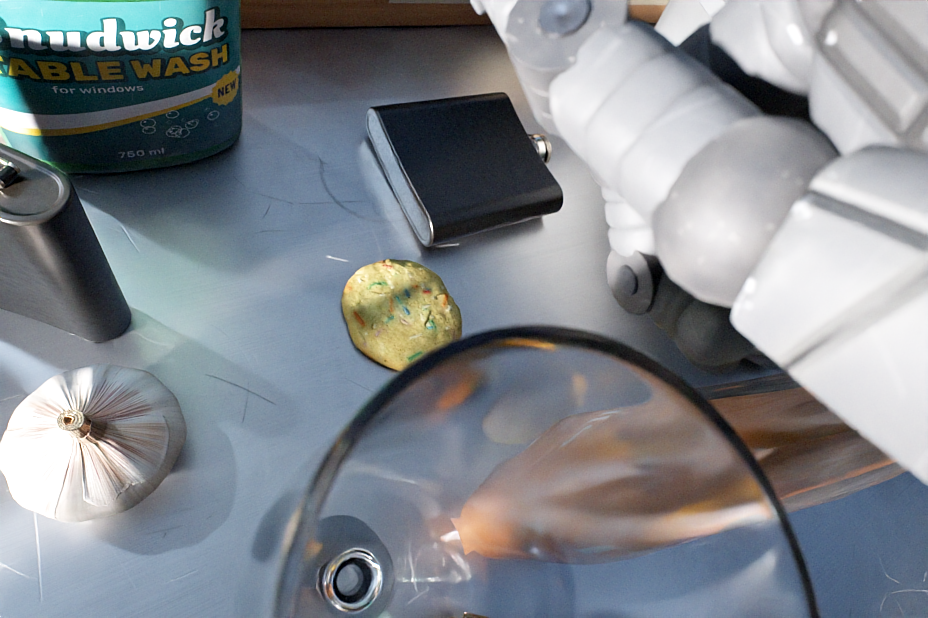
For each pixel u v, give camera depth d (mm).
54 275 182
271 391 252
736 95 53
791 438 101
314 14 347
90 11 192
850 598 316
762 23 55
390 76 363
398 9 371
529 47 61
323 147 320
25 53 198
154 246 261
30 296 205
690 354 81
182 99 244
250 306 265
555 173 380
